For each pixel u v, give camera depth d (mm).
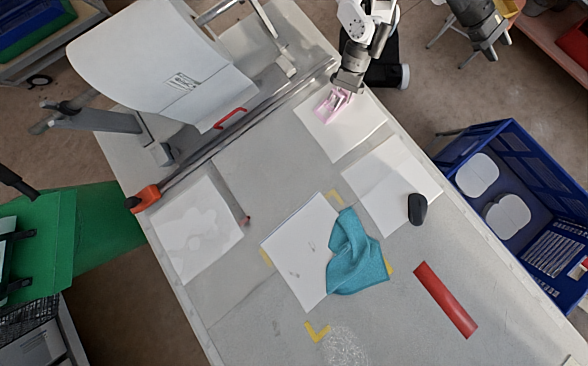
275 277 627
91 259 824
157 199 659
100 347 1315
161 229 664
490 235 634
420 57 1671
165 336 1318
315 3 1805
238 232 656
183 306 618
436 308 599
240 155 708
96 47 459
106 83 469
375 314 600
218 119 722
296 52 783
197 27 550
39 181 1547
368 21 523
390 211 657
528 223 1022
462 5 527
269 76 753
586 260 946
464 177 1009
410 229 645
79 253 772
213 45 572
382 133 710
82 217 793
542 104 1563
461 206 654
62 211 675
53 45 1513
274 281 625
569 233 913
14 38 1409
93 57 456
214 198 680
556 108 1553
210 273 635
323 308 607
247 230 657
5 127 1645
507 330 583
